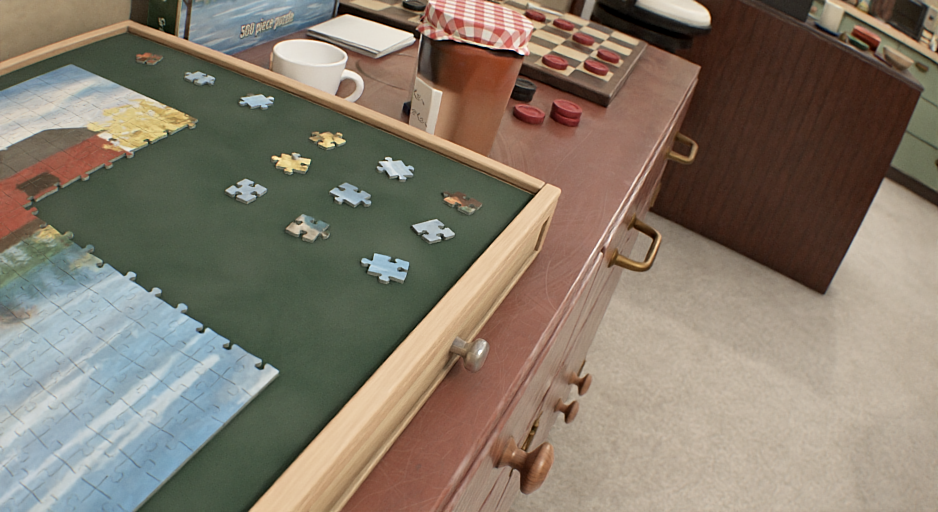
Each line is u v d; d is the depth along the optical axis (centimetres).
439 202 44.7
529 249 48.2
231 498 23.9
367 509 30.5
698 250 243.2
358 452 29.5
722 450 162.0
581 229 56.1
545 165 64.3
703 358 191.2
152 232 35.2
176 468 24.0
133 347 28.2
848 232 228.2
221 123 46.7
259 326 31.7
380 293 35.9
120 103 45.6
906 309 253.7
